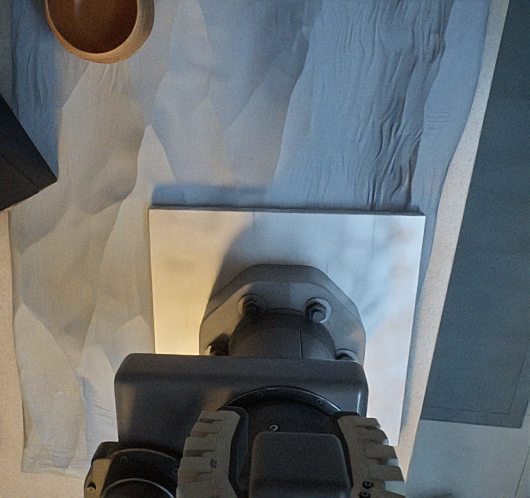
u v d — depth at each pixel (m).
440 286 0.556
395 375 0.574
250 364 0.393
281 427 0.342
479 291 1.515
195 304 0.558
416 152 0.511
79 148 0.526
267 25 0.482
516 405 1.627
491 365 1.588
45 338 0.594
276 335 0.458
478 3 0.468
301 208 0.535
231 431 0.216
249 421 0.354
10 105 0.517
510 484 1.728
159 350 0.577
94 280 0.570
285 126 0.510
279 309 0.502
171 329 0.568
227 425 0.219
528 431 1.662
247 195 0.533
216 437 0.209
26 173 0.487
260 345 0.448
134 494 0.370
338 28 0.480
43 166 0.520
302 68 0.493
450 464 1.715
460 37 0.477
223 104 0.506
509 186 1.417
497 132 1.374
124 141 0.522
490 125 1.370
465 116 0.498
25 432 0.636
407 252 0.529
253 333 0.475
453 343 1.570
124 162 0.528
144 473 0.384
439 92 0.493
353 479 0.186
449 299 1.527
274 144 0.516
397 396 0.582
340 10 0.476
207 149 0.520
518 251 1.473
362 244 0.529
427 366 0.587
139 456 0.388
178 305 0.559
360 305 0.549
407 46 0.482
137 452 0.387
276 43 0.487
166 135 0.518
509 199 1.428
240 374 0.380
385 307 0.549
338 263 0.536
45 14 0.443
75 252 0.561
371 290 0.544
